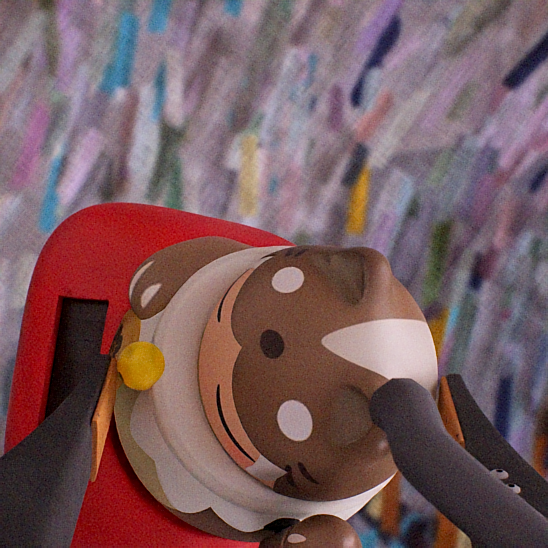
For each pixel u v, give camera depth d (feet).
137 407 1.126
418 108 2.386
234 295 1.098
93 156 2.320
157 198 2.323
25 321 1.266
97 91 2.333
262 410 1.058
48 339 1.245
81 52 2.337
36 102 2.320
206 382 1.094
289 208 2.345
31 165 2.308
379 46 2.391
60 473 0.919
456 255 2.365
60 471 0.922
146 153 2.330
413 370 1.086
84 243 1.257
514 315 2.364
